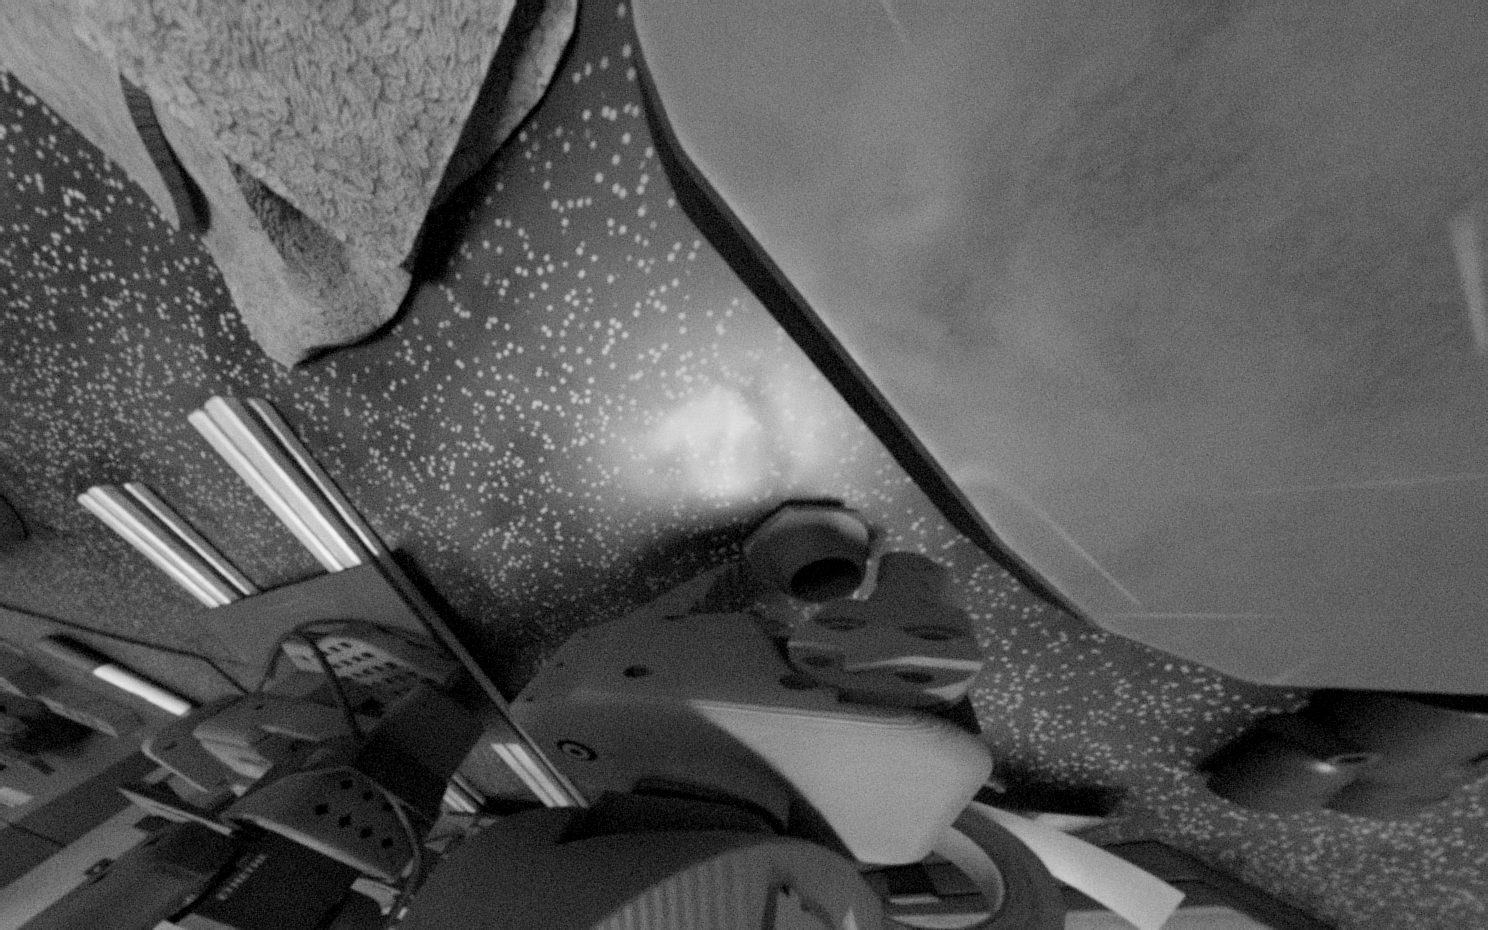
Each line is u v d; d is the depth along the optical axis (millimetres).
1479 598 83
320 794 110
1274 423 73
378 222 82
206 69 63
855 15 56
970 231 66
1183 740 148
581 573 161
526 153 86
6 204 118
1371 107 51
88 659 337
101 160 105
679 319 99
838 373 90
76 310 136
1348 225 58
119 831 1520
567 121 82
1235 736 142
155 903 86
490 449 134
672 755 57
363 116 70
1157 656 129
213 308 124
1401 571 83
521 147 86
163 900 87
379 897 1398
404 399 130
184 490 183
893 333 76
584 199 89
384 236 84
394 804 120
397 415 134
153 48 61
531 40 72
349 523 163
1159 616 100
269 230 85
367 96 69
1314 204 57
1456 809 141
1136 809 178
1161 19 51
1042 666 141
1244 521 83
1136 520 87
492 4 64
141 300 128
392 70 67
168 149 86
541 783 271
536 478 138
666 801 52
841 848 63
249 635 216
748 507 127
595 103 80
